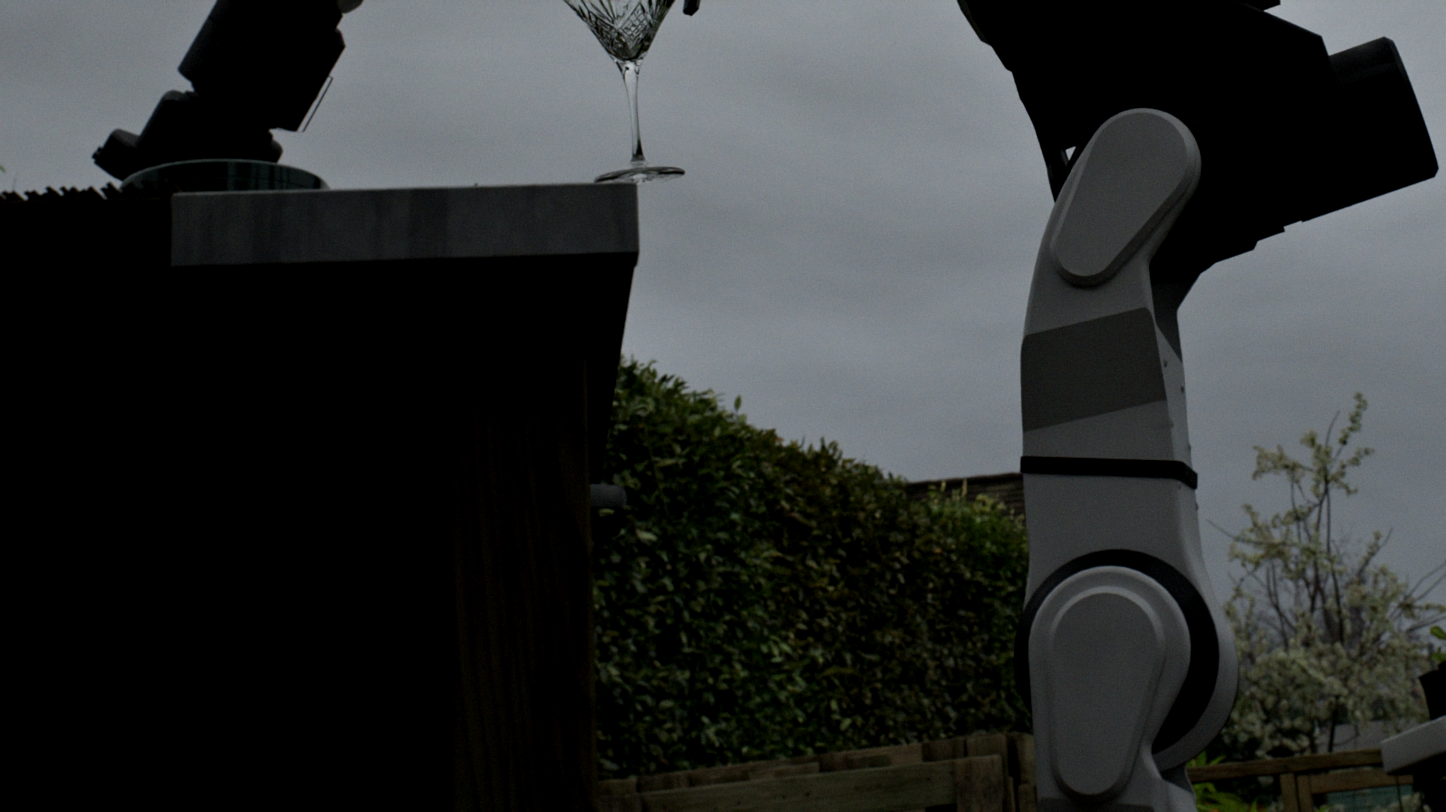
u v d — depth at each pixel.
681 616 11.077
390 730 2.163
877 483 14.121
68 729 1.992
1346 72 1.922
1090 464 1.853
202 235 1.256
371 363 1.299
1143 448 1.852
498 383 1.295
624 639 10.687
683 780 6.442
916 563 14.335
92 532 1.259
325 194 1.275
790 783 6.287
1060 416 1.870
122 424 1.264
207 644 1.697
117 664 1.737
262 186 1.428
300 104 1.722
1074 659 1.759
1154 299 2.013
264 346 1.292
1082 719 1.744
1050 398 1.870
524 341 1.305
